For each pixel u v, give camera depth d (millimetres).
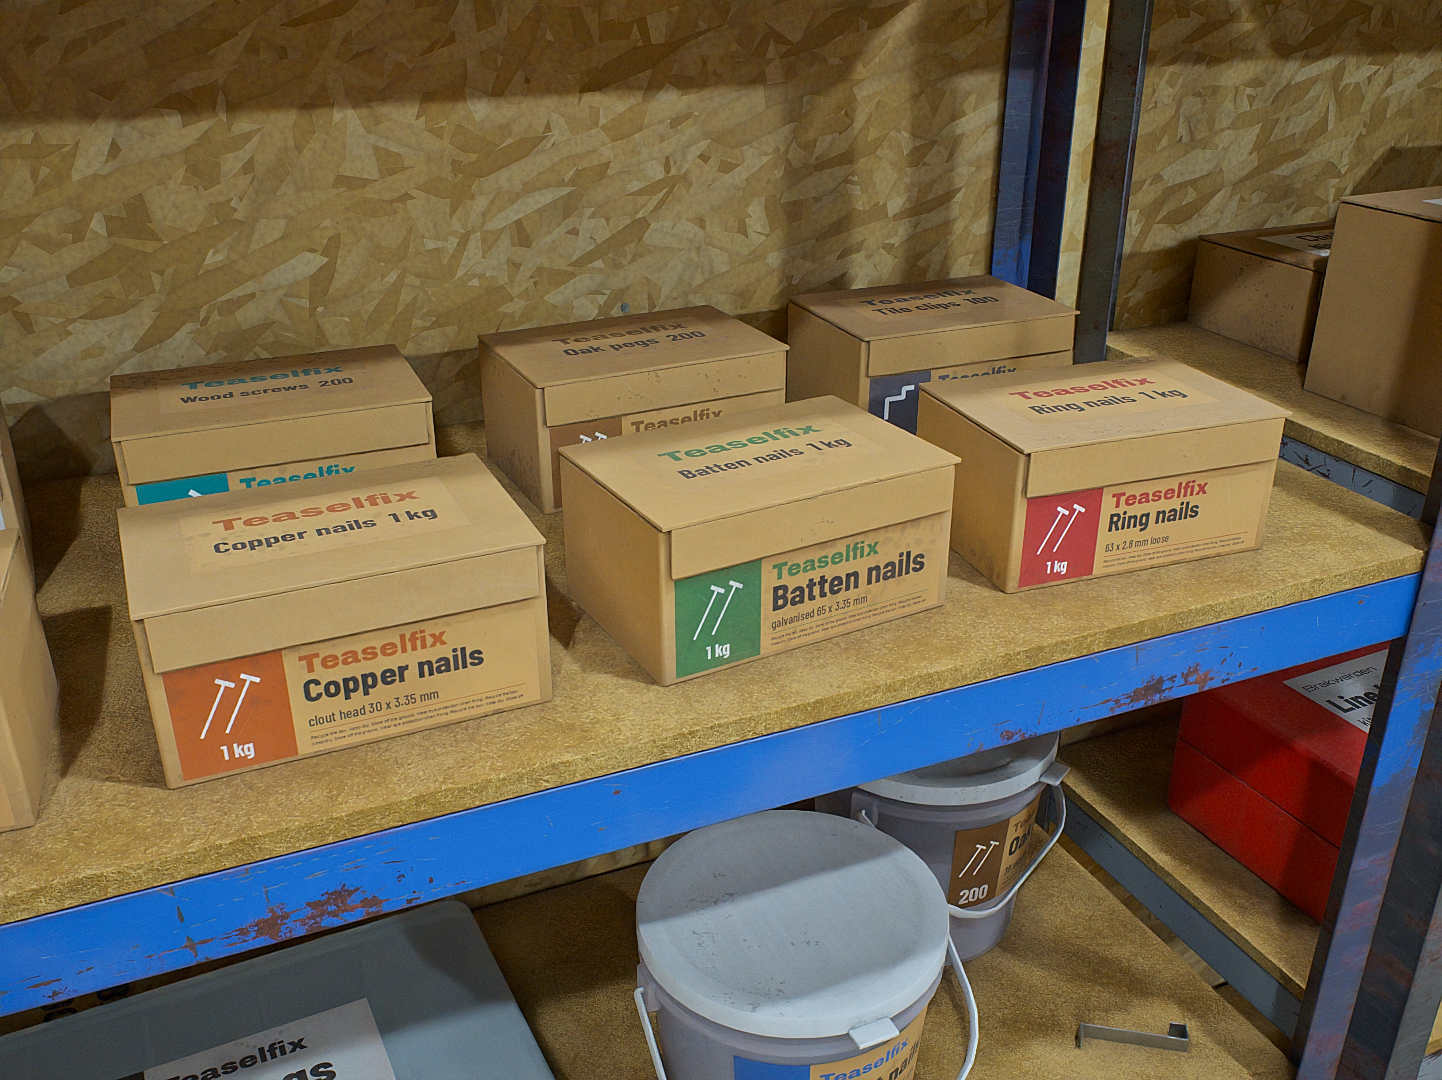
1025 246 981
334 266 793
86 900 452
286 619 482
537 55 793
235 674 484
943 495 593
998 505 628
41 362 749
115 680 564
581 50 802
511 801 508
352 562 495
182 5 708
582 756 513
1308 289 945
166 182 739
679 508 540
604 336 764
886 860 801
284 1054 798
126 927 462
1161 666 629
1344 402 882
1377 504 731
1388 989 859
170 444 628
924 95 907
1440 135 1117
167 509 541
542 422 699
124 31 702
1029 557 629
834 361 802
